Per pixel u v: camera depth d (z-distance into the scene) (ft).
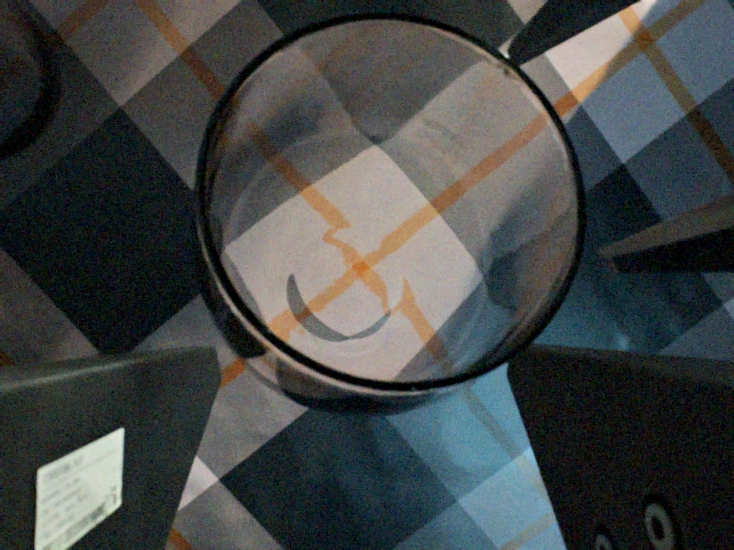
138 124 0.829
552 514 0.948
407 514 0.943
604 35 0.821
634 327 0.896
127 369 0.249
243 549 0.948
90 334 0.881
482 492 0.939
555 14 0.349
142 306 0.875
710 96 0.838
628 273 0.390
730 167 0.856
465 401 0.911
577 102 0.836
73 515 0.201
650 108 0.839
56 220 0.850
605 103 0.837
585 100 0.836
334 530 0.946
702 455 0.176
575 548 0.283
